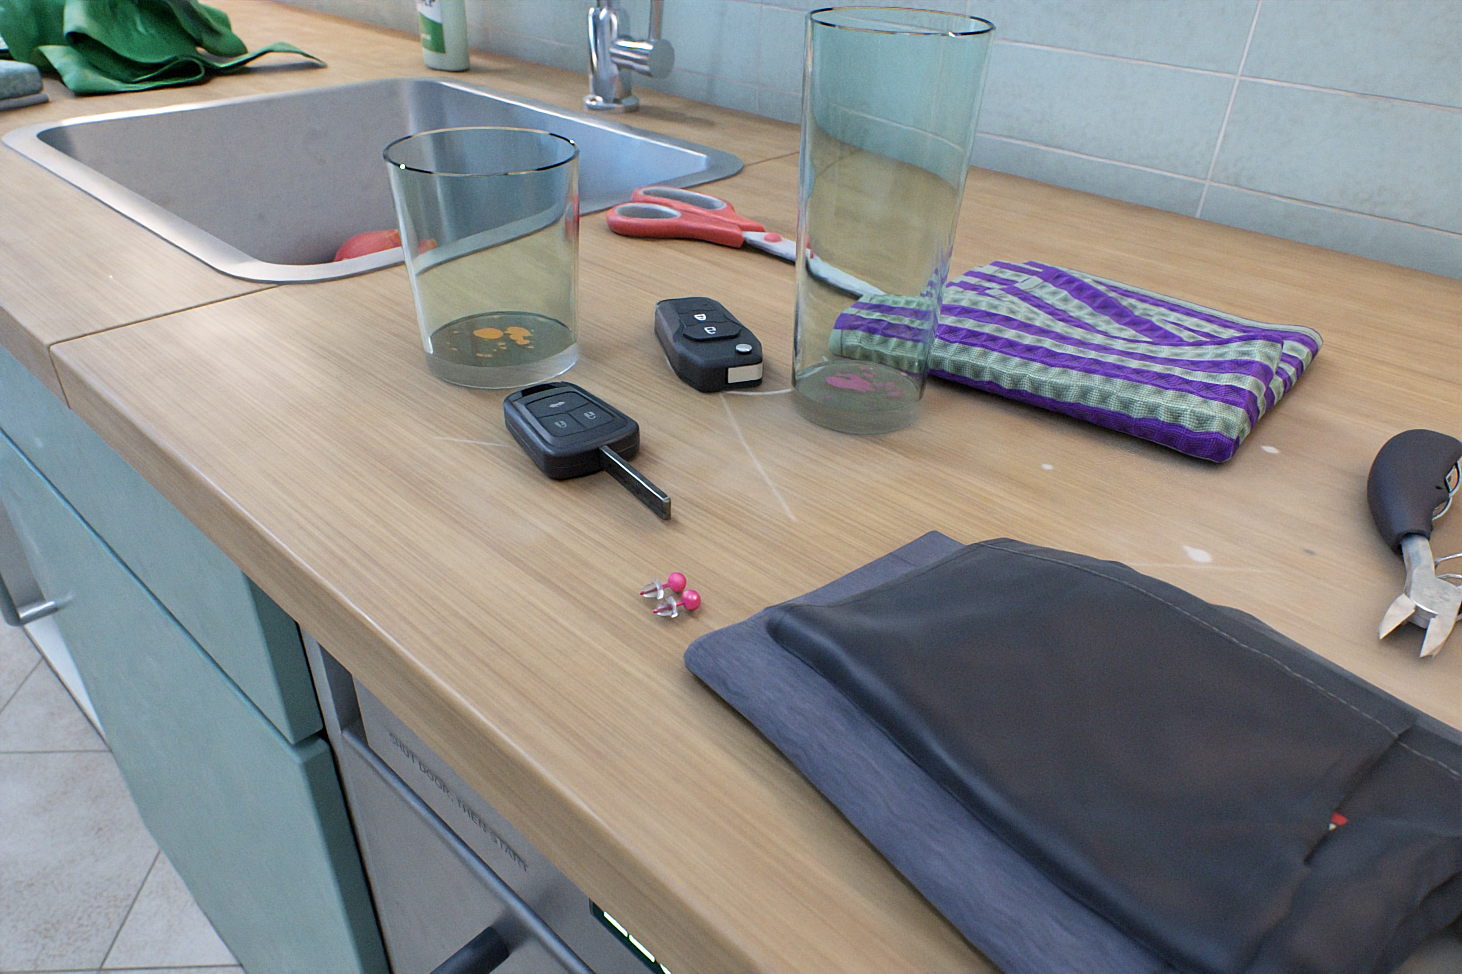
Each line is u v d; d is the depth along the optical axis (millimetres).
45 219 583
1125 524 351
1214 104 636
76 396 439
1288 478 382
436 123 972
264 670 487
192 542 488
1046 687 248
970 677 248
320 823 534
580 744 255
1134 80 664
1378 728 242
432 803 428
